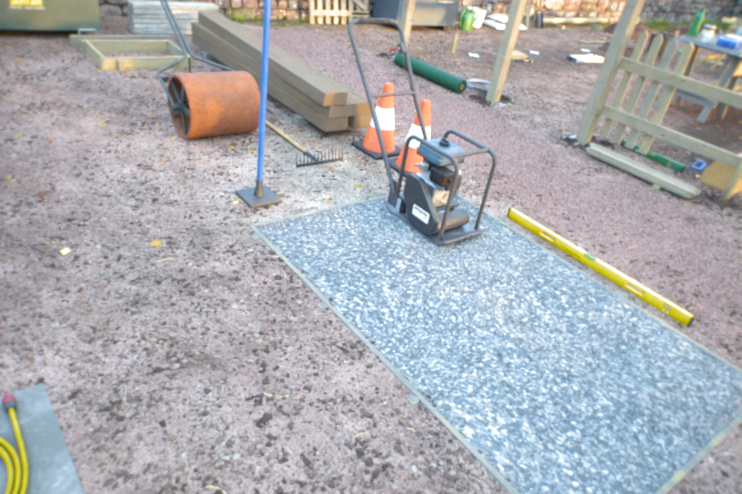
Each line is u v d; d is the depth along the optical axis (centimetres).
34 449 173.7
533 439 206.8
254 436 189.6
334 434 194.8
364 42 714.1
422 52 715.1
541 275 304.4
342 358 227.1
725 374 253.9
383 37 756.6
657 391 237.6
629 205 402.7
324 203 336.4
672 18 1366.5
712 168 455.9
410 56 624.5
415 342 242.2
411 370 227.1
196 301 243.1
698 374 251.4
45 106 392.4
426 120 375.7
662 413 227.5
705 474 206.0
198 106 361.1
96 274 248.8
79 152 343.5
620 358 255.4
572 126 543.6
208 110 365.7
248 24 699.6
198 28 543.1
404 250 303.2
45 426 180.9
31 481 165.2
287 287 261.4
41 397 189.9
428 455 193.7
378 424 201.6
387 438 197.0
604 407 226.3
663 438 217.4
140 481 170.3
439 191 317.0
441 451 196.0
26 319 219.7
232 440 186.5
